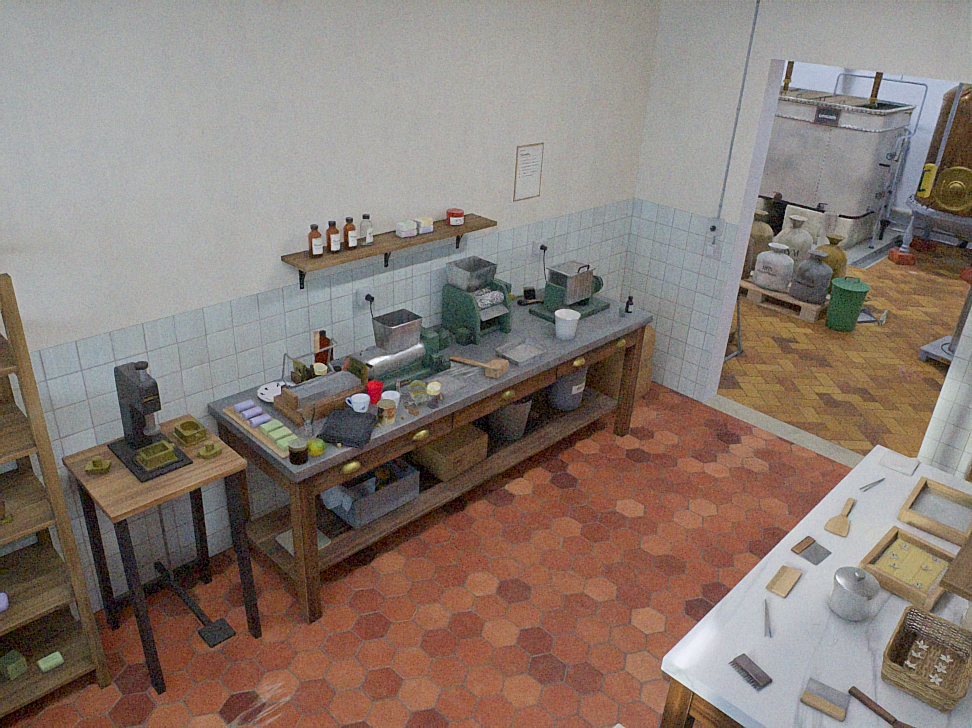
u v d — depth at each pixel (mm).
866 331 6736
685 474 4588
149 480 2782
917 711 2038
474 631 3394
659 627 3471
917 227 9557
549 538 3994
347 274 3725
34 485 2779
